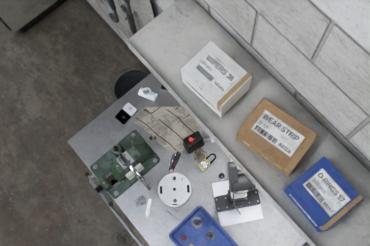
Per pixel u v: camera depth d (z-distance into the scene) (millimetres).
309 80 1166
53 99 3056
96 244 2749
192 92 1341
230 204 1884
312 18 949
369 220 1201
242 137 1231
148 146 1988
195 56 1267
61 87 3079
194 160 1973
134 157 1850
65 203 2837
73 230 2783
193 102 1332
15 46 3196
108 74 3088
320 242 1192
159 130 2023
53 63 3138
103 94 3045
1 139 2991
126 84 2862
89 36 3185
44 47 3180
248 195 1890
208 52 1268
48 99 3058
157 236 1884
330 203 1123
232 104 1305
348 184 1135
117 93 2770
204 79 1244
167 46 1392
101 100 3033
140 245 2045
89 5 3262
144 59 1370
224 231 1840
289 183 1243
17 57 3169
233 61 1255
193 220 1857
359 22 828
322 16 913
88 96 3047
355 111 1077
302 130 1204
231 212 1883
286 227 1865
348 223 1202
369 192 1223
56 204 2838
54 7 3244
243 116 1310
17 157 2947
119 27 2918
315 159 1259
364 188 1227
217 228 1875
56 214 2819
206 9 1420
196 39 1394
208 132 1320
